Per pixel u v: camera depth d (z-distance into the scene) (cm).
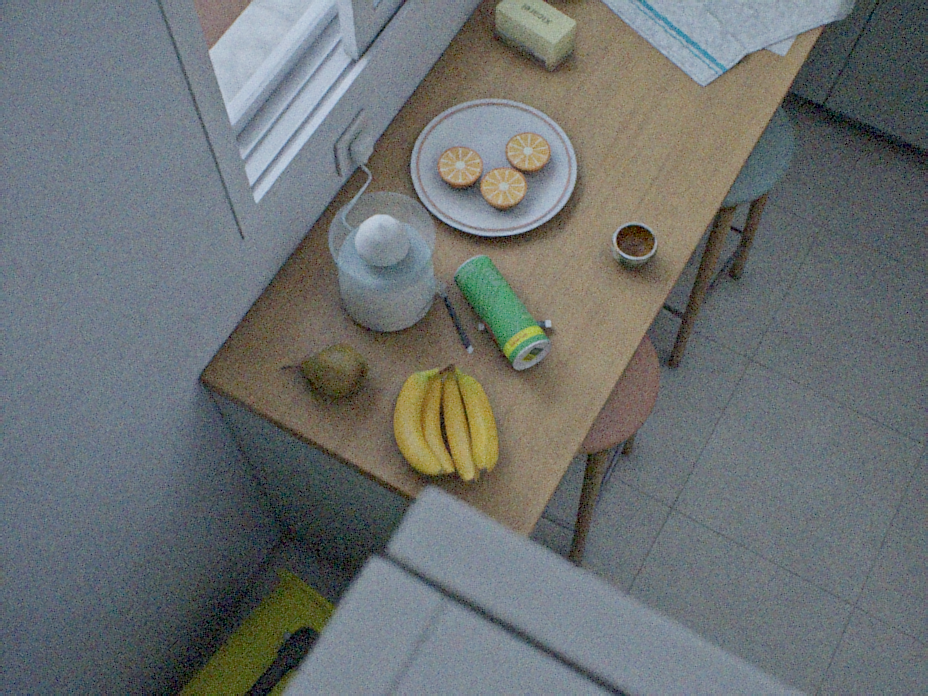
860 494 246.0
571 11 185.9
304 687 20.9
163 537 177.7
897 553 240.4
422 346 159.6
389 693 21.0
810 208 277.4
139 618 186.7
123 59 105.4
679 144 174.6
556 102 178.0
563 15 176.3
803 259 271.2
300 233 165.9
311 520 211.4
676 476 247.6
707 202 170.0
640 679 21.2
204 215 135.5
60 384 124.7
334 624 21.4
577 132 175.5
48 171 103.5
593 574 238.3
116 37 102.8
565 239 167.2
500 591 21.9
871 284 268.3
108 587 167.5
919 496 245.8
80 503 144.4
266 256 158.7
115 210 117.0
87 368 128.4
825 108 288.3
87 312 122.2
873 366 259.1
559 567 22.1
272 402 155.9
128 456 150.4
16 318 110.6
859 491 246.3
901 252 272.1
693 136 175.2
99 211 114.4
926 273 269.6
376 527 182.8
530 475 151.4
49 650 159.5
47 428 127.0
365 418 154.9
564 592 21.9
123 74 106.5
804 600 236.1
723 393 256.2
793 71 180.6
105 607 170.4
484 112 174.7
